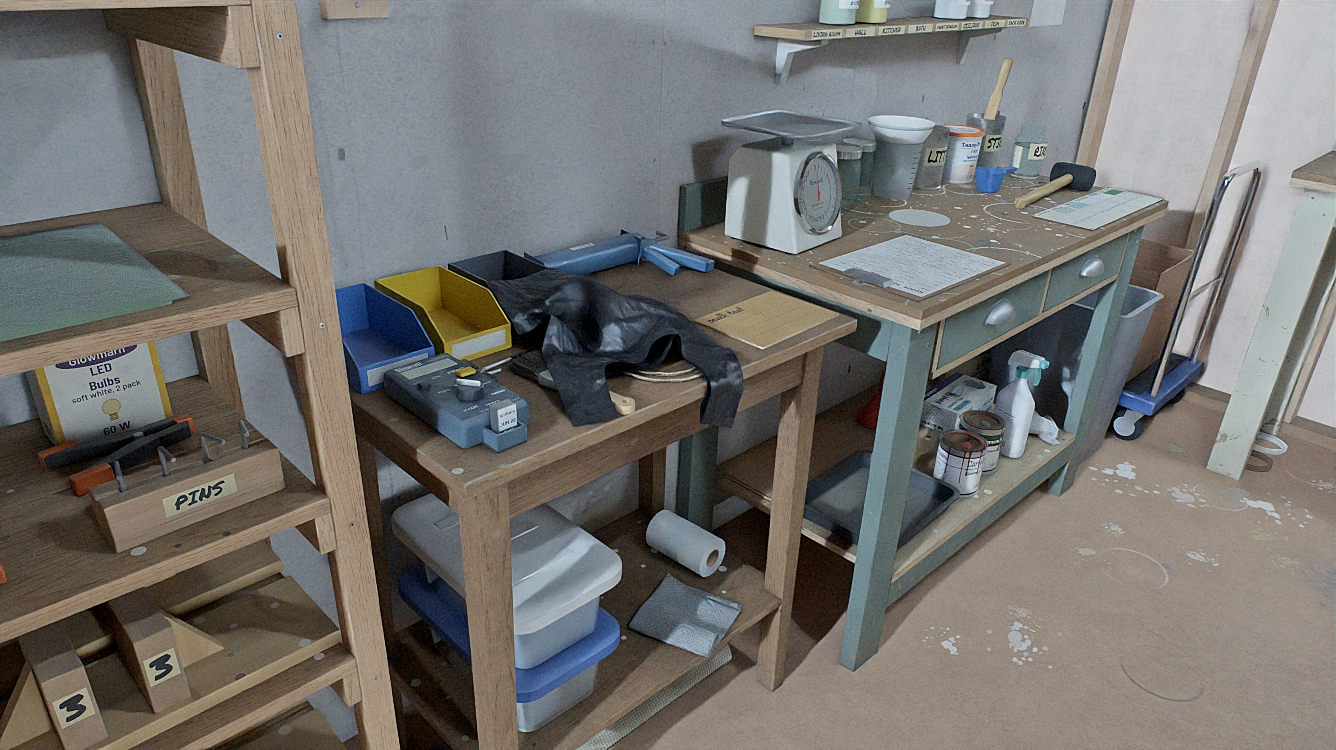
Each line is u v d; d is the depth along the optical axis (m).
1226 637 1.945
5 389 1.055
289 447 1.344
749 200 1.668
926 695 1.769
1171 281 2.671
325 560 1.460
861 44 1.996
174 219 1.031
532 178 1.490
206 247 0.944
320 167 1.232
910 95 2.206
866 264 1.604
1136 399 2.636
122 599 0.957
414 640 1.528
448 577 1.305
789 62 1.808
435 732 1.649
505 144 1.430
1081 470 2.565
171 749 0.925
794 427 1.494
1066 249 1.765
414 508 1.442
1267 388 2.416
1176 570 2.156
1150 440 2.738
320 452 0.931
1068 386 2.481
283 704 1.000
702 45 1.657
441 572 1.318
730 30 1.695
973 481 2.039
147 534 0.868
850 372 2.467
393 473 1.496
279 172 0.797
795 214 1.622
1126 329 2.360
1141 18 2.836
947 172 2.205
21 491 0.941
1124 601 2.046
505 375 1.207
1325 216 2.211
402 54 1.259
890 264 1.609
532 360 1.210
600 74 1.515
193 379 1.189
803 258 1.638
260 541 1.217
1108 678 1.824
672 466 2.038
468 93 1.353
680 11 1.592
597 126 1.549
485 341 1.253
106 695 0.963
